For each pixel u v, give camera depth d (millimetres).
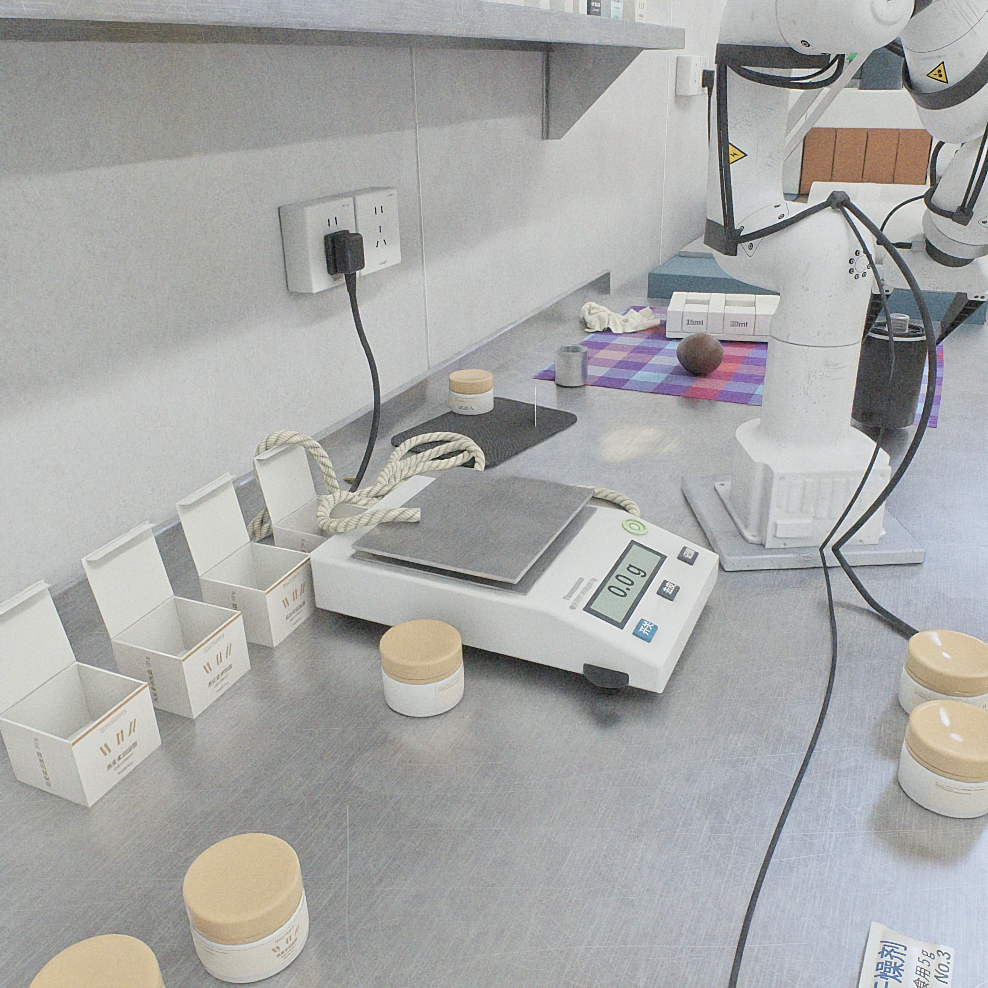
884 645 699
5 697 569
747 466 826
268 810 557
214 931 433
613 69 1388
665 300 1767
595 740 609
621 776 577
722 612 749
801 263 760
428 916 483
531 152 1436
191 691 632
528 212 1462
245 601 709
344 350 1054
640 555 731
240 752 606
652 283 1832
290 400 977
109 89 702
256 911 434
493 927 476
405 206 1124
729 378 1311
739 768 581
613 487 979
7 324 656
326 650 713
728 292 1774
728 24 778
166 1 490
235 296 872
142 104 733
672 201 2228
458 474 825
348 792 570
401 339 1167
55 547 726
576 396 1256
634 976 447
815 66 764
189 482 856
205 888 447
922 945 449
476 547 697
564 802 558
